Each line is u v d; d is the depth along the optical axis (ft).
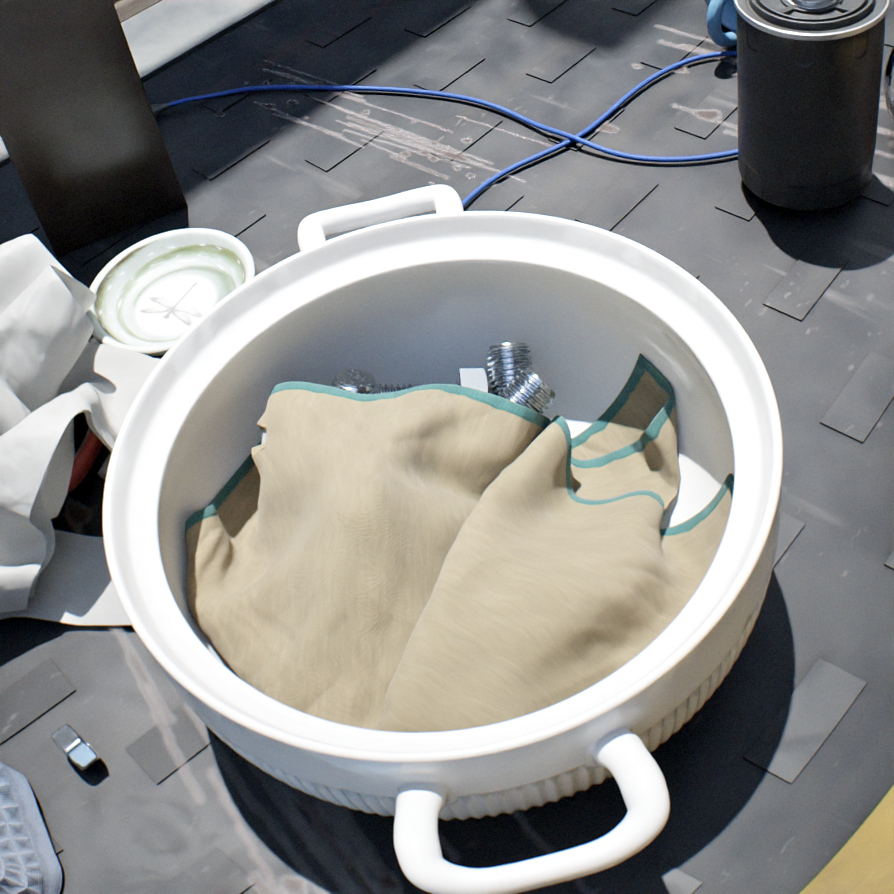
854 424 1.409
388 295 1.470
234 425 1.386
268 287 1.395
